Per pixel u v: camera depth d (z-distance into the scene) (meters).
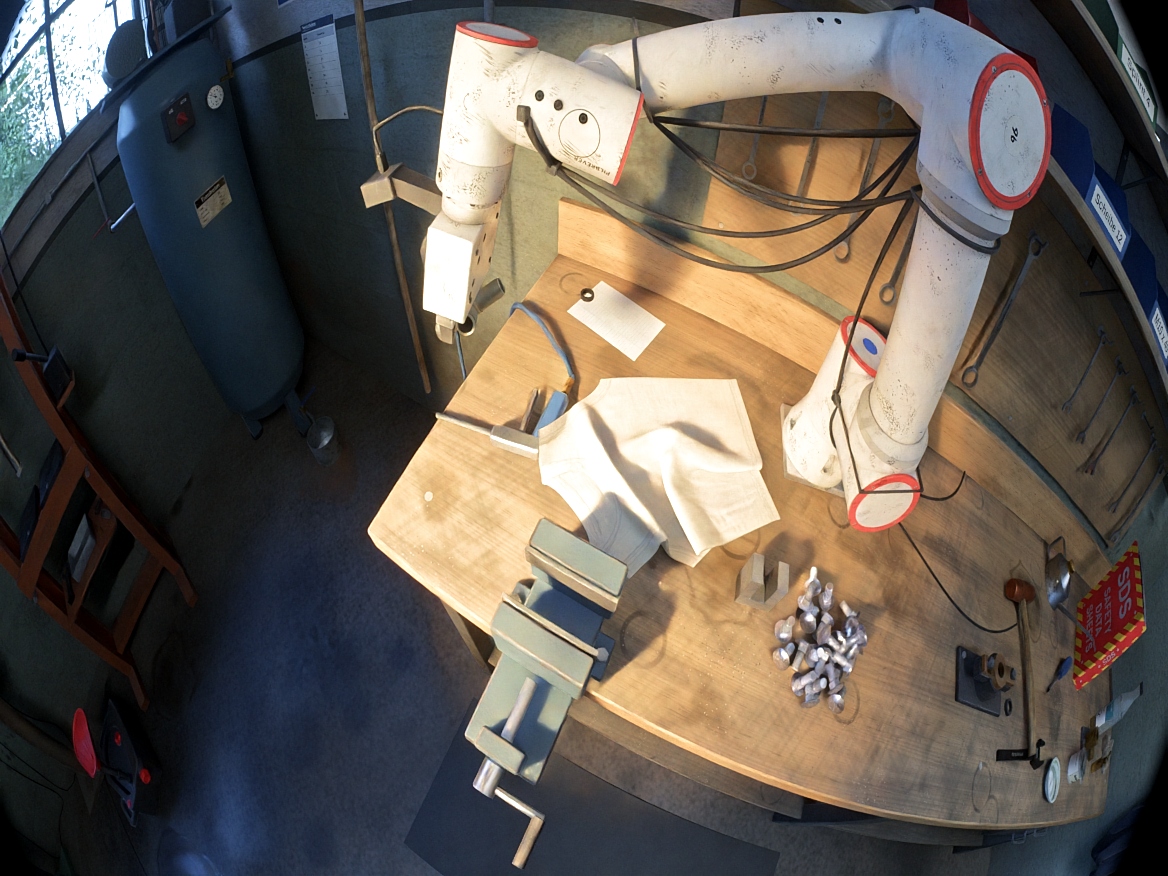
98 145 0.567
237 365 1.276
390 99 0.915
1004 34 0.216
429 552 0.583
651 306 0.888
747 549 0.606
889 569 0.581
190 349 1.413
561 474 0.659
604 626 0.543
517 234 1.032
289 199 1.404
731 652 0.524
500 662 0.490
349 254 1.434
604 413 0.726
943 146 0.205
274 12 0.807
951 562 0.580
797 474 0.663
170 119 0.604
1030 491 0.571
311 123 1.080
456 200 0.379
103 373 0.915
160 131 0.627
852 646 0.487
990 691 0.392
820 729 0.457
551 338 0.793
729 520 0.626
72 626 0.586
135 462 1.179
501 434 0.667
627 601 0.562
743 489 0.656
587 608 0.533
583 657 0.426
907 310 0.328
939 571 0.572
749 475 0.672
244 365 1.299
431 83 0.842
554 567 0.479
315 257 1.572
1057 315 0.370
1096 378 0.322
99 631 0.830
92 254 0.716
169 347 1.281
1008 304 0.442
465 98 0.307
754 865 0.951
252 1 0.786
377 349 1.769
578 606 0.534
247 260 1.154
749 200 0.693
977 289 0.248
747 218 0.717
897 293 0.619
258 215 1.189
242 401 1.382
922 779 0.384
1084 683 0.304
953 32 0.152
